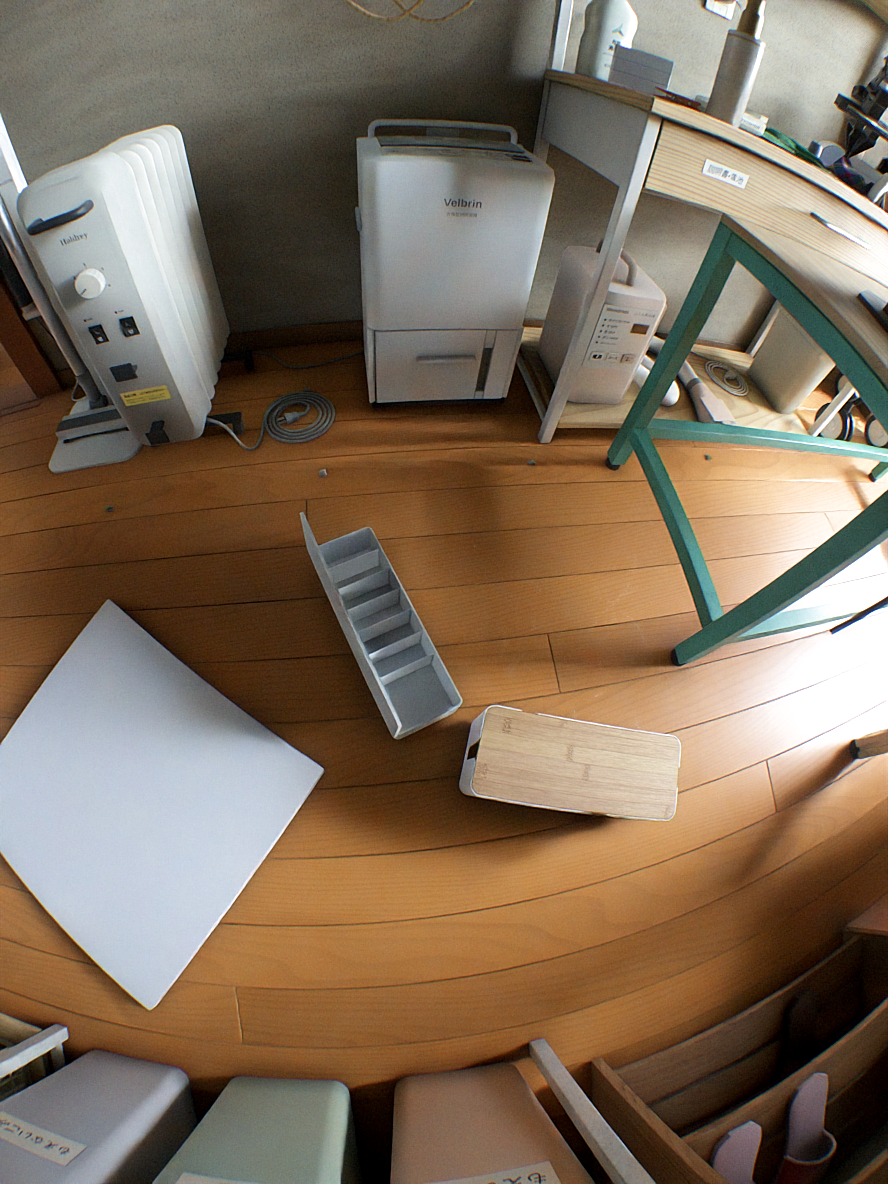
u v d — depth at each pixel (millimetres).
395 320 757
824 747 600
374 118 618
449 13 428
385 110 605
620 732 543
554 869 553
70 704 641
